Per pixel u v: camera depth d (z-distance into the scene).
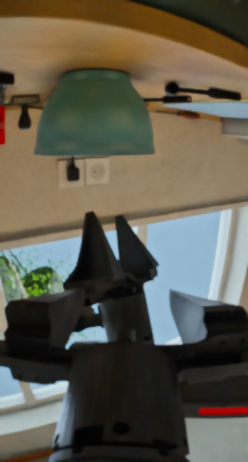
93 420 0.078
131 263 0.362
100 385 0.096
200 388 0.292
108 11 0.149
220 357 0.140
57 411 1.185
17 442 1.038
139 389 0.093
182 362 0.141
